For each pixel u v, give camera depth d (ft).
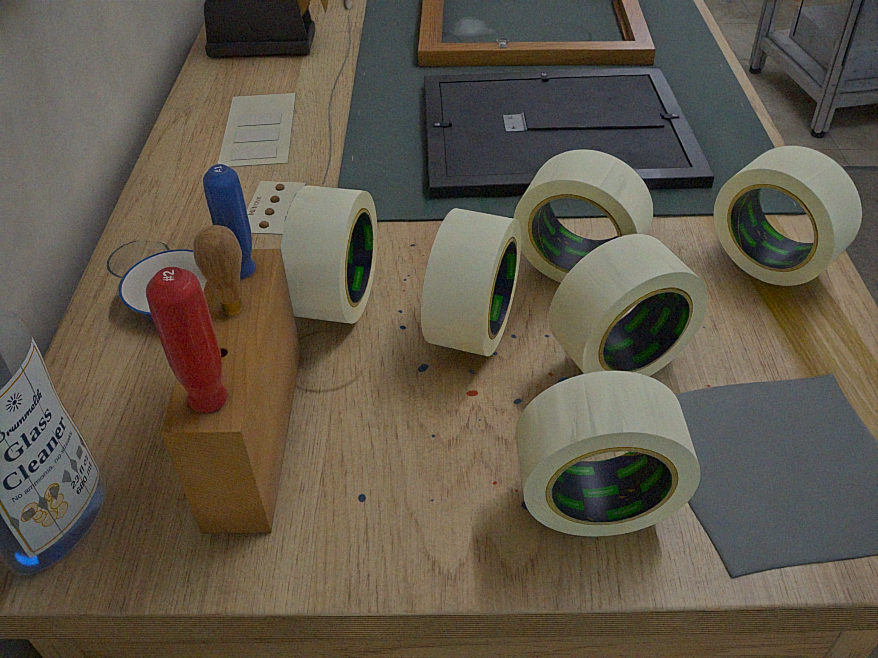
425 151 3.045
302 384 2.242
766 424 2.096
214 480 1.770
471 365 2.276
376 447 2.082
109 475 2.039
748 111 3.196
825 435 2.065
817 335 2.322
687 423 2.105
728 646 2.155
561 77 3.329
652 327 2.223
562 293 2.075
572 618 1.770
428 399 2.192
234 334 1.858
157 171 3.020
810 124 8.742
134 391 2.240
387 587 1.804
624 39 3.671
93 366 2.312
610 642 2.137
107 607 1.784
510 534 1.891
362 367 2.282
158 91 3.477
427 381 2.238
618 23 3.791
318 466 2.044
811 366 2.237
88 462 1.890
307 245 2.164
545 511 1.802
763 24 9.153
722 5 10.970
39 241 2.444
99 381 2.270
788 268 2.397
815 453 2.027
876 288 6.850
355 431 2.120
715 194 2.805
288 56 3.659
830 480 1.968
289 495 1.984
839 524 1.879
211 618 1.777
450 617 1.768
